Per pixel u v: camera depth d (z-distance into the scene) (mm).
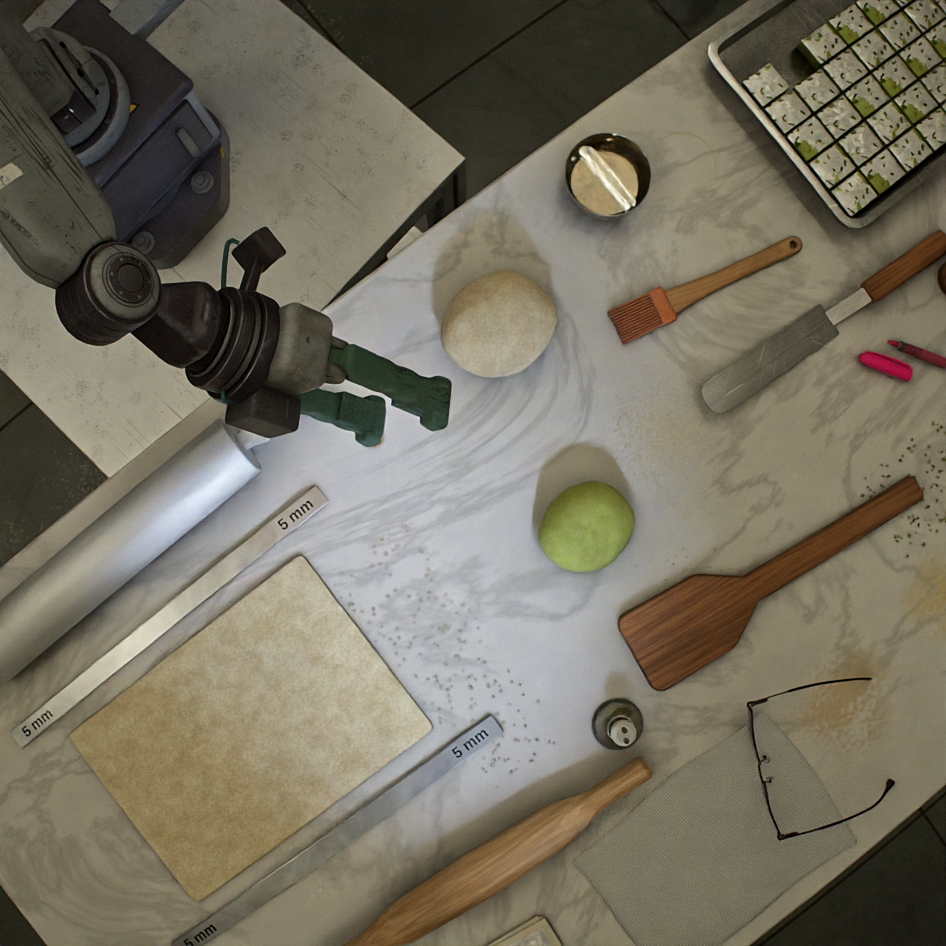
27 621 906
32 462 1838
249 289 628
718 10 1860
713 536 968
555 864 958
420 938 956
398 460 972
